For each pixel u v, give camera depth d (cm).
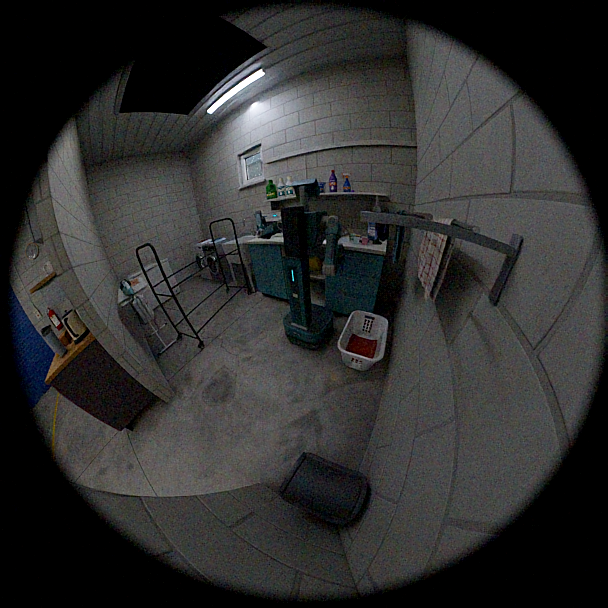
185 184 241.5
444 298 47.0
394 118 81.0
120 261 169.2
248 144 161.2
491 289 19.9
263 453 72.6
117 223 141.6
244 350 151.5
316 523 28.9
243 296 244.5
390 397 80.2
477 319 24.6
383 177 128.1
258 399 107.7
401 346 99.6
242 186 206.5
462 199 32.4
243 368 132.9
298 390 114.9
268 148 156.7
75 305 28.2
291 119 120.5
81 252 37.9
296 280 113.7
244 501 28.5
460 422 17.9
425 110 41.7
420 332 67.4
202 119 118.1
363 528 16.6
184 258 307.6
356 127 104.3
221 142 170.8
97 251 82.8
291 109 110.6
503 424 7.9
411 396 50.9
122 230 156.0
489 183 16.5
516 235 11.7
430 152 56.8
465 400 19.8
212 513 14.0
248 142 159.0
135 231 182.1
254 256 198.6
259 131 142.9
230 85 67.5
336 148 129.0
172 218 248.3
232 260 232.7
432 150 52.5
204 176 229.5
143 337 148.5
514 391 8.8
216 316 202.2
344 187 138.1
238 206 237.8
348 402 103.3
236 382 119.9
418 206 108.2
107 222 122.0
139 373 70.6
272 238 186.4
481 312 23.4
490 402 12.8
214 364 134.9
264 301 228.3
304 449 75.9
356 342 151.8
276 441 80.4
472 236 17.0
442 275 34.3
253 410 99.6
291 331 144.5
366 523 18.0
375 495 28.1
